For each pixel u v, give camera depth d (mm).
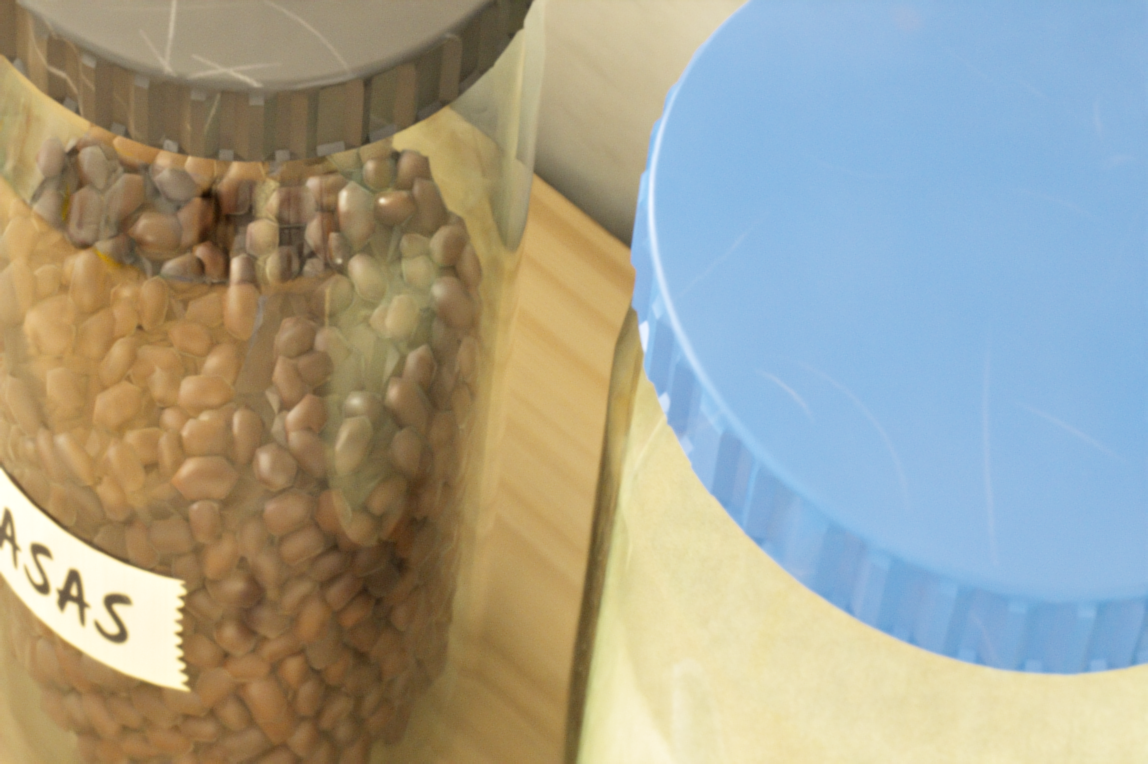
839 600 341
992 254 358
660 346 355
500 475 560
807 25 380
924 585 333
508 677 533
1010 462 339
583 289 588
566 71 597
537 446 564
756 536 346
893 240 359
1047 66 378
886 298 353
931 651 337
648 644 395
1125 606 331
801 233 359
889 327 351
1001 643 333
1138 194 365
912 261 357
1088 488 337
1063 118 372
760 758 386
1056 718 390
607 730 406
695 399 350
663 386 358
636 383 575
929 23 382
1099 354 349
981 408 344
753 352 347
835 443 340
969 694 392
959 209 362
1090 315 353
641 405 571
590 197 609
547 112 607
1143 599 330
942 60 378
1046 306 354
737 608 400
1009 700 391
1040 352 349
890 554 332
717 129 369
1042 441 341
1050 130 371
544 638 538
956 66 377
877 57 377
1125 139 371
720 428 343
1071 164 368
